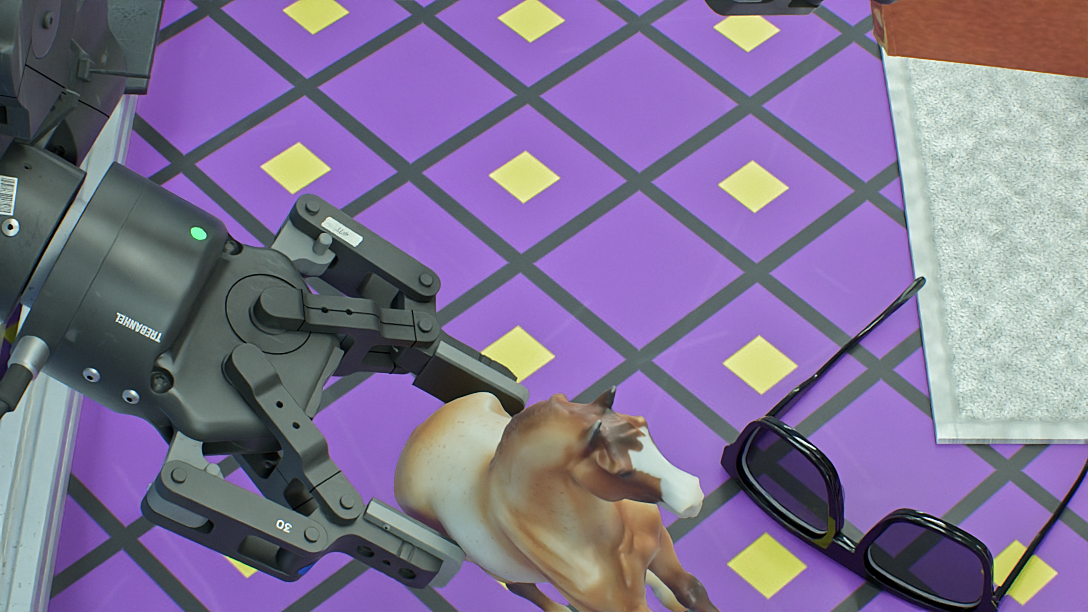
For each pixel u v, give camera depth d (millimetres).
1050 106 1295
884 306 1207
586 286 1209
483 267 1214
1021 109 1292
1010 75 1308
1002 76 1308
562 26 1325
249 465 855
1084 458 1152
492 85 1295
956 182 1257
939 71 1308
